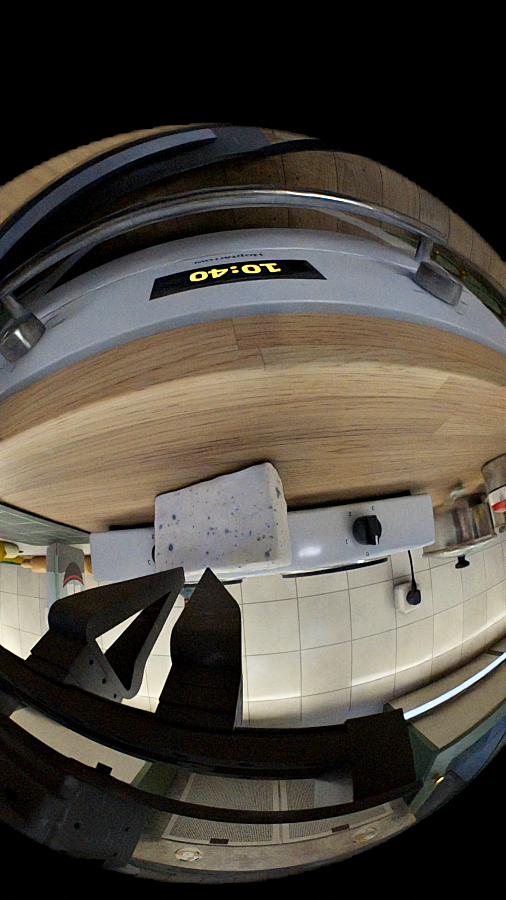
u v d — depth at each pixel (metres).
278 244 0.122
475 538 0.286
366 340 0.079
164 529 0.194
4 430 0.105
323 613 0.574
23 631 0.707
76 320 0.124
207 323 0.095
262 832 0.166
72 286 0.165
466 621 0.443
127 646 0.094
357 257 0.105
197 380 0.088
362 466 0.175
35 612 0.721
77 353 0.110
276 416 0.114
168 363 0.091
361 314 0.091
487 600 0.433
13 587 0.769
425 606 0.506
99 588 0.091
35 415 0.101
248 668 0.566
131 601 0.089
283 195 0.078
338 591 0.583
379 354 0.075
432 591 0.512
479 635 0.406
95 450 0.130
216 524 0.166
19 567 0.788
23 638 0.699
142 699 0.579
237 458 0.156
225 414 0.111
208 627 0.062
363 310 0.088
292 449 0.147
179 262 0.128
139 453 0.139
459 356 0.068
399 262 0.102
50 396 0.102
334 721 0.468
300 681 0.528
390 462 0.168
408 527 0.234
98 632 0.069
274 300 0.092
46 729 0.391
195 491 0.182
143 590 0.097
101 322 0.113
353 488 0.229
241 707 0.058
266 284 0.098
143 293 0.117
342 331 0.082
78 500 0.207
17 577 0.778
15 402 0.111
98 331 0.110
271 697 0.528
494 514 0.360
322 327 0.084
